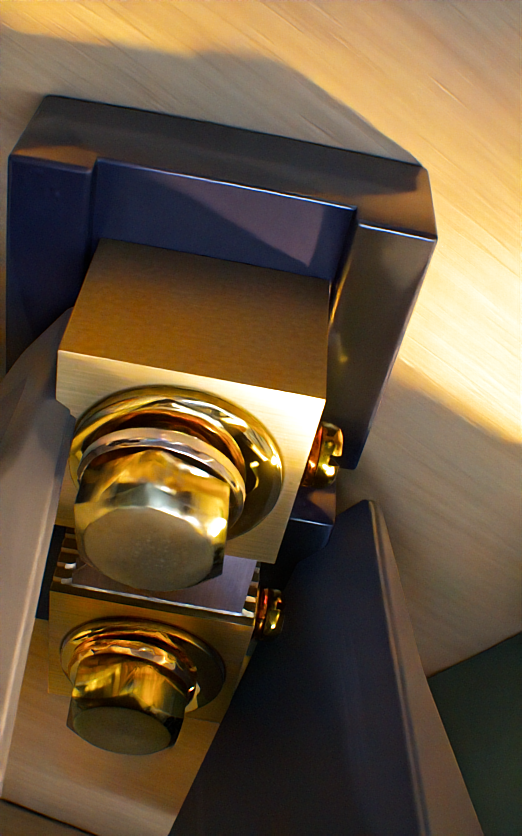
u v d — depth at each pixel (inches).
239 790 5.21
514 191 4.66
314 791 4.81
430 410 5.72
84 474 3.84
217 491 3.79
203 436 3.94
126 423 3.92
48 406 3.88
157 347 3.87
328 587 5.42
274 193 4.16
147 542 3.76
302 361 3.97
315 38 4.21
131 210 4.27
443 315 5.23
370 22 4.14
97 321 3.92
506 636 7.28
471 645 7.40
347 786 4.67
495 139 4.48
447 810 4.43
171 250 4.40
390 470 6.11
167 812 10.09
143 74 4.40
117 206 4.26
